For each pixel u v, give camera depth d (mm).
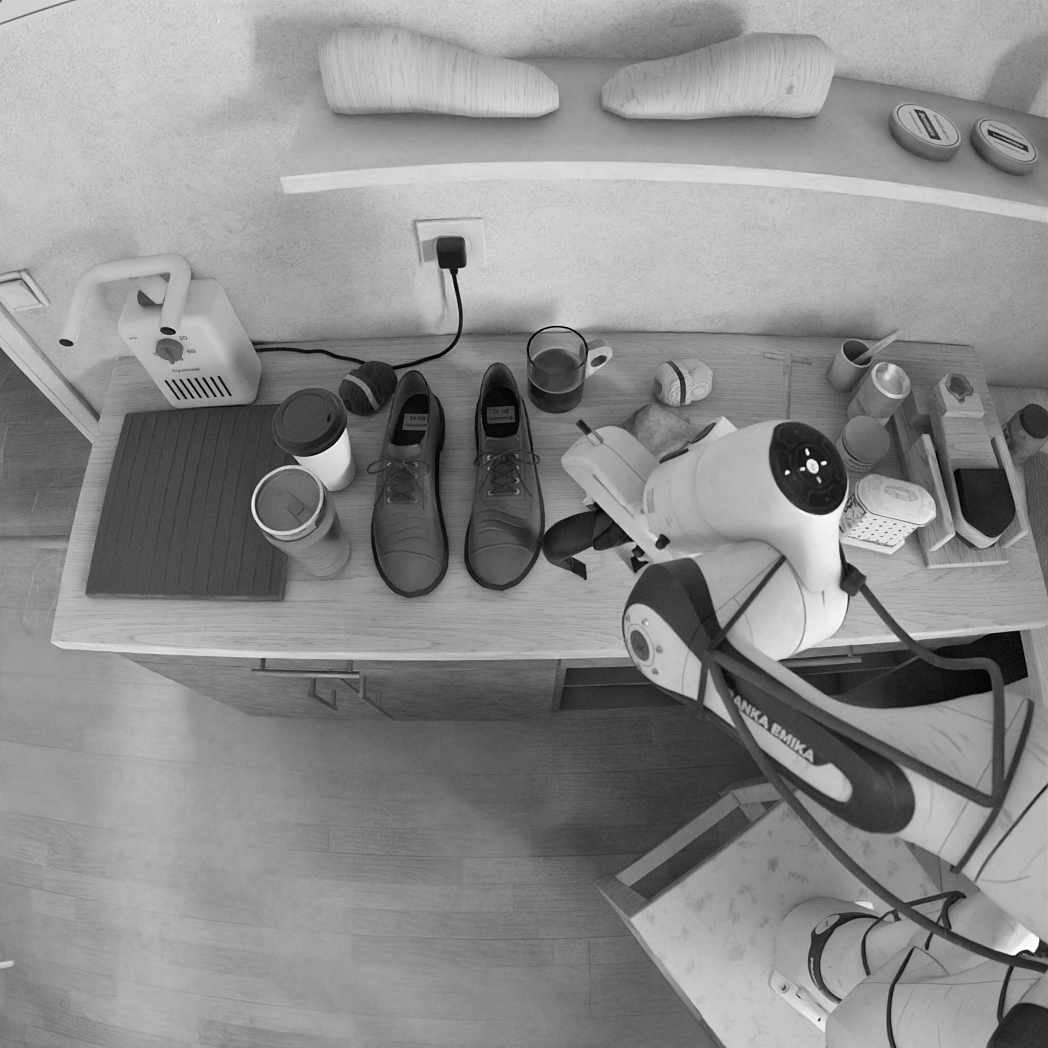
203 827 1549
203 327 834
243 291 952
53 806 1547
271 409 990
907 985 527
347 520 940
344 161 577
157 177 747
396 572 873
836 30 596
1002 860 318
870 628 878
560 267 941
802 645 519
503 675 1121
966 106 640
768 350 1053
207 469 952
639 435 953
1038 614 880
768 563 509
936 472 886
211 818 1559
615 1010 1392
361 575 909
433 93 557
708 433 639
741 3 580
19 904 1431
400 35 530
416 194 815
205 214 813
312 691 1118
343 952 1441
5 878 1456
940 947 562
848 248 891
